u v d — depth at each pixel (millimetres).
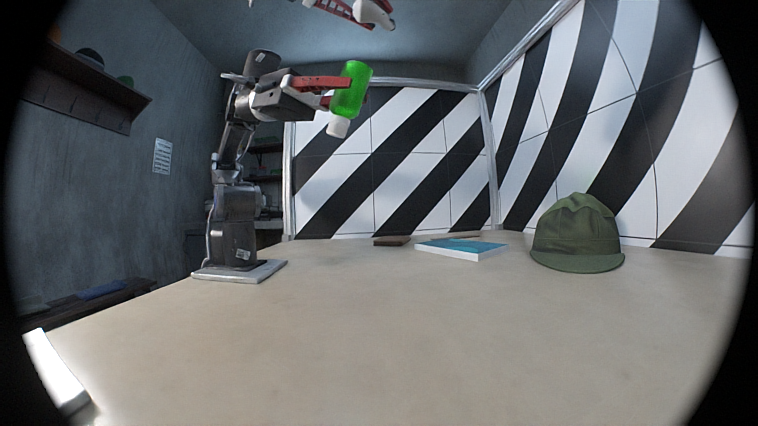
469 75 2127
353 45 1876
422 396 87
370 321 183
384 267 380
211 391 72
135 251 921
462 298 218
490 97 810
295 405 79
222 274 280
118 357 56
